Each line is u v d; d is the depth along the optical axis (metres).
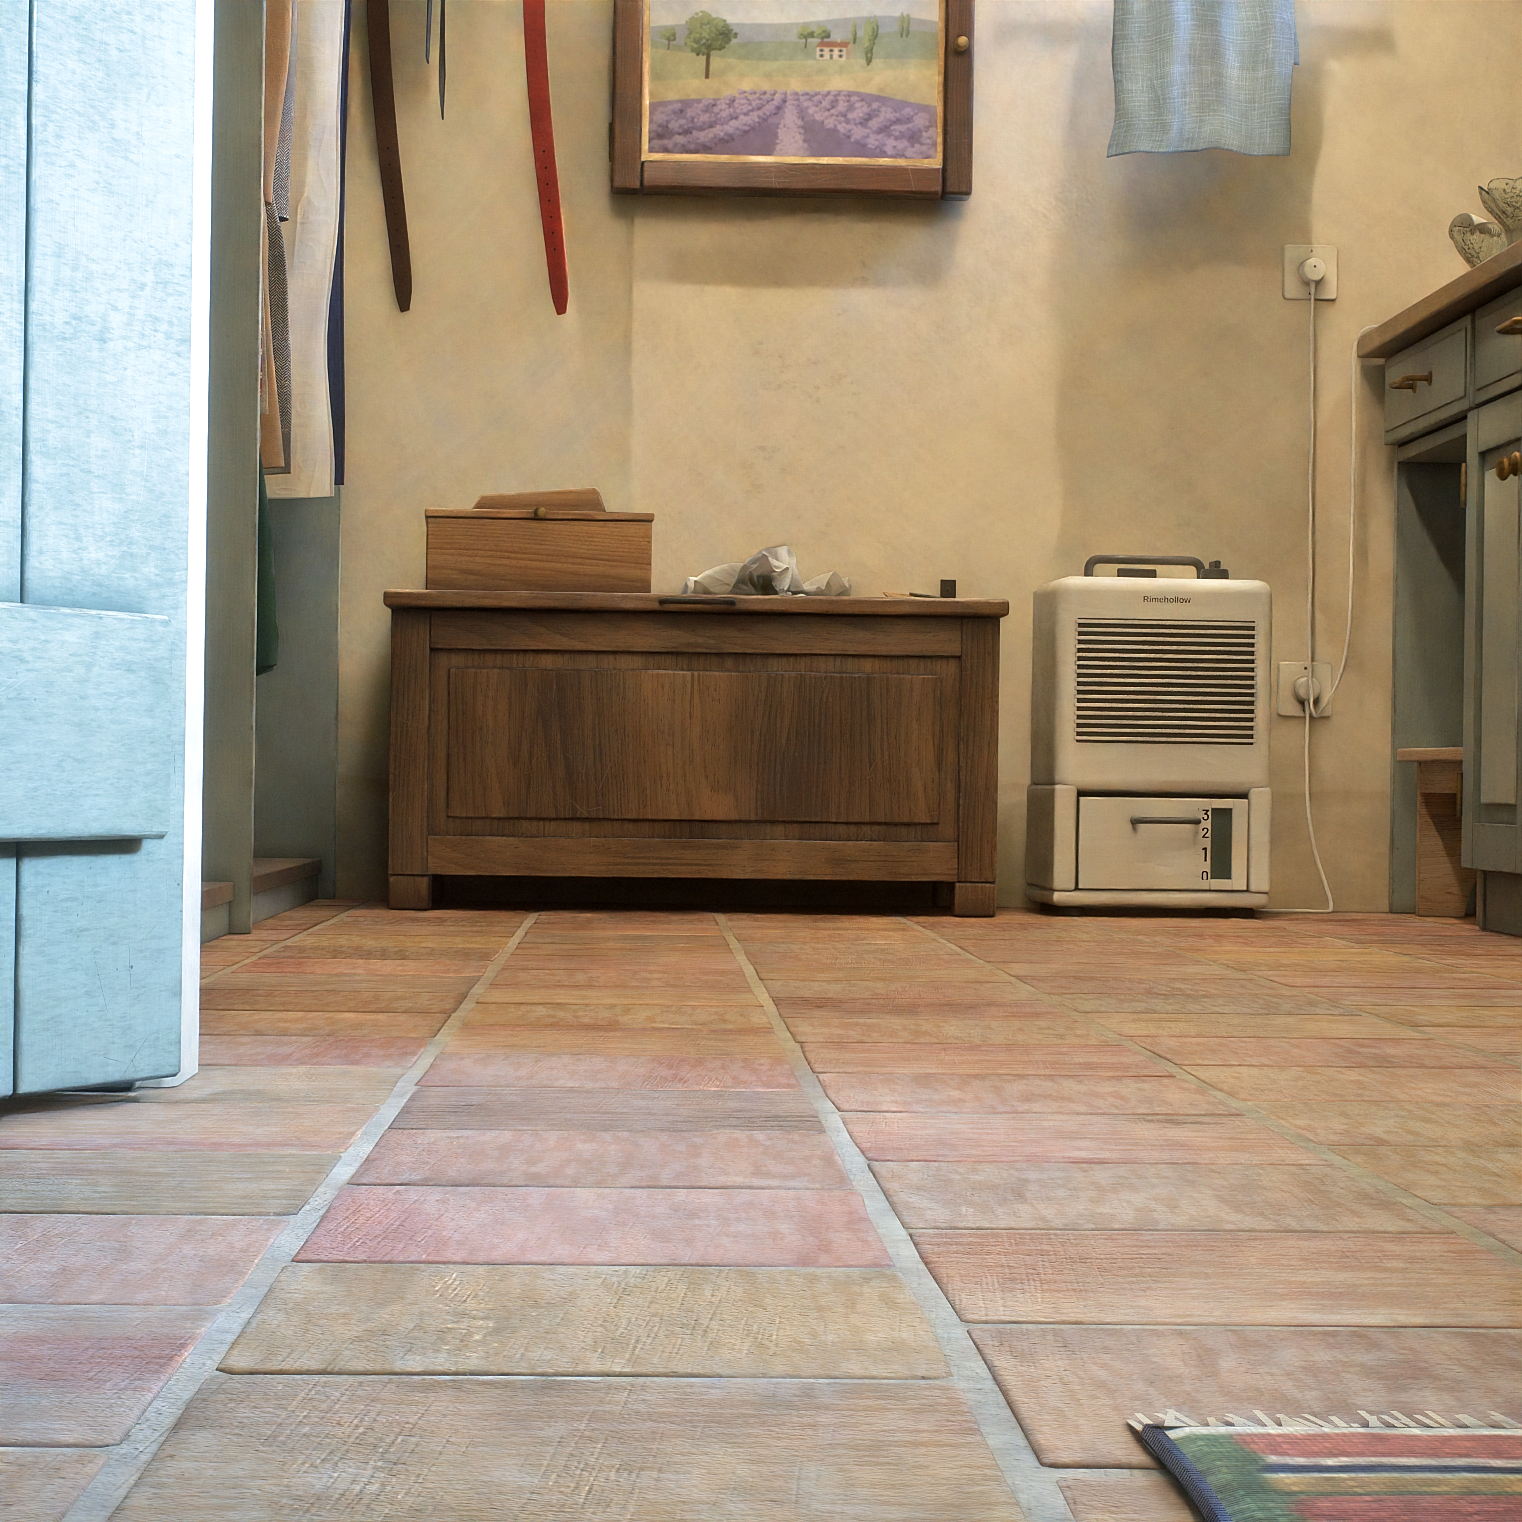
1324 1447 0.992
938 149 5.249
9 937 1.915
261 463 4.363
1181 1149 1.862
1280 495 5.327
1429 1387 1.135
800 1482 0.969
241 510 4.108
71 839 1.939
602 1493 0.951
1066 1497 0.959
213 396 4.107
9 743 1.880
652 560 5.295
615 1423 1.053
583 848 4.895
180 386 2.062
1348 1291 1.348
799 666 4.916
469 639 4.891
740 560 5.299
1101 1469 1.001
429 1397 1.092
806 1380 1.141
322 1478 0.965
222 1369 1.142
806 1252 1.437
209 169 2.237
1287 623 5.327
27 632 1.893
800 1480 0.972
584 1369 1.146
